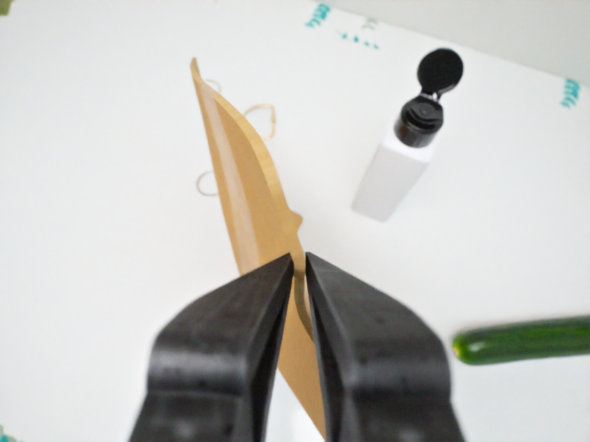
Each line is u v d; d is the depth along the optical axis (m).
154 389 0.069
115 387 0.338
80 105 0.454
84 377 0.340
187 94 0.465
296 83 0.477
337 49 0.501
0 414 0.326
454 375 0.352
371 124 0.457
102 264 0.381
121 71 0.476
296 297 0.144
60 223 0.396
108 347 0.351
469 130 0.459
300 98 0.468
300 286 0.137
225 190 0.268
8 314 0.359
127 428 0.326
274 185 0.109
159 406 0.066
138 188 0.414
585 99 0.487
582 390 0.349
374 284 0.382
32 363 0.343
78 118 0.447
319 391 0.213
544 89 0.490
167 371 0.068
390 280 0.385
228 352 0.069
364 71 0.488
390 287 0.382
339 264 0.389
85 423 0.326
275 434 0.329
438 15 0.488
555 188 0.432
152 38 0.499
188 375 0.068
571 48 0.460
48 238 0.389
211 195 0.411
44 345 0.349
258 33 0.507
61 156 0.426
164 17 0.514
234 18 0.517
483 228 0.410
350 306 0.088
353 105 0.467
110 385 0.339
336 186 0.423
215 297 0.092
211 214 0.405
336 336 0.081
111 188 0.413
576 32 0.440
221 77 0.477
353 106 0.466
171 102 0.460
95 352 0.349
